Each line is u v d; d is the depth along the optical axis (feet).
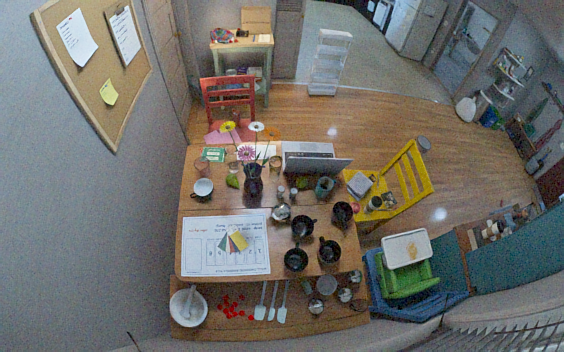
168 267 4.418
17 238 0.886
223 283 3.797
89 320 1.590
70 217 1.681
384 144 7.720
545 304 0.559
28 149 1.076
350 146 7.523
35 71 0.977
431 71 11.926
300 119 8.004
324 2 17.536
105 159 2.432
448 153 7.888
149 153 3.886
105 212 2.390
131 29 2.463
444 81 11.525
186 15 5.176
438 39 10.028
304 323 3.498
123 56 2.440
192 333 3.261
